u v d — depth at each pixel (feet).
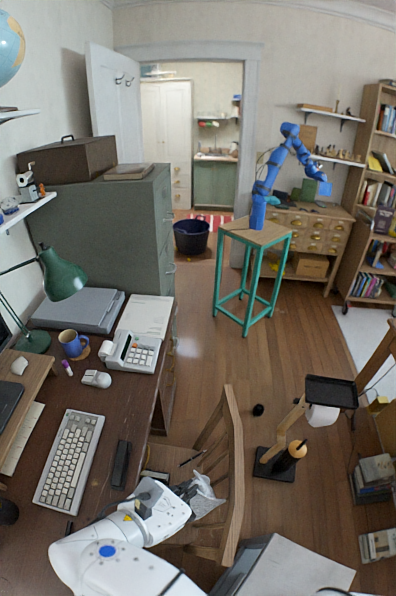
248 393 5.602
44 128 3.737
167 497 1.349
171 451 3.283
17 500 1.924
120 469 2.158
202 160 12.395
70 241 3.859
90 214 3.538
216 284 6.798
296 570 1.720
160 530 1.115
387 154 6.135
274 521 3.519
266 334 6.994
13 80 2.713
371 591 2.259
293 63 5.213
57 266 2.485
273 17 4.476
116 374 3.190
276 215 6.731
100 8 4.166
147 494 1.085
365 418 4.863
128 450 2.344
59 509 1.872
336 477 3.984
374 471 3.552
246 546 2.848
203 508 1.770
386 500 3.426
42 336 3.585
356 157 5.758
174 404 5.433
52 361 2.975
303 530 3.331
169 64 10.790
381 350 3.786
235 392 5.635
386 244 7.206
